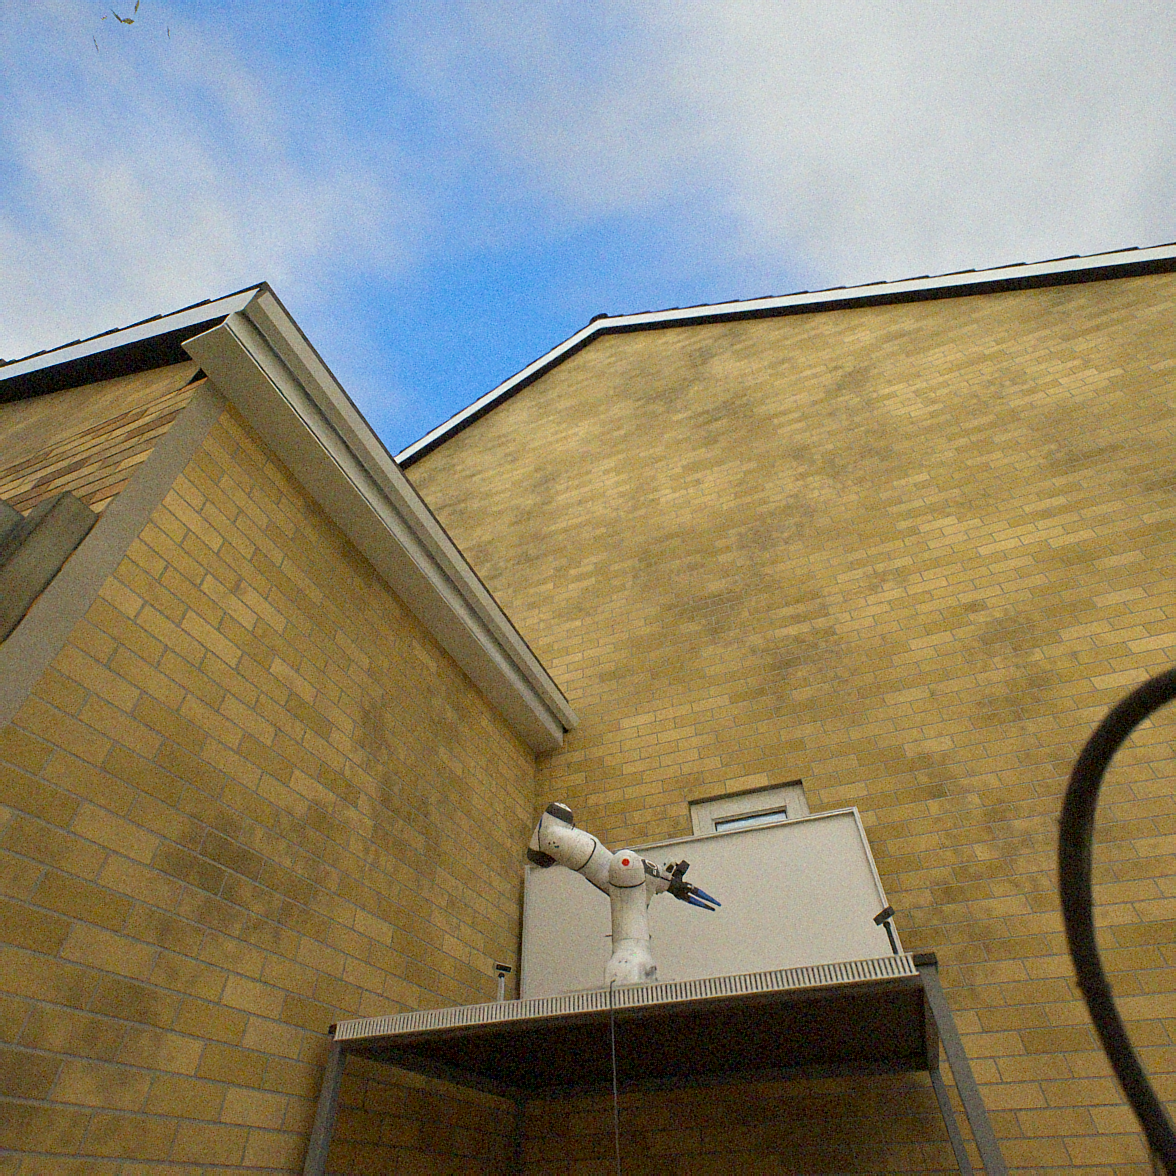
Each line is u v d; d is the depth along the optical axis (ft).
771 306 20.670
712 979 5.362
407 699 9.486
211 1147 5.175
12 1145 4.054
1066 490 12.761
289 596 7.705
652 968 6.018
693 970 9.414
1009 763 10.002
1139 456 12.655
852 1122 8.071
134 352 9.594
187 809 5.732
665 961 9.623
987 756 10.180
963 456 14.282
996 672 10.971
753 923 9.528
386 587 9.764
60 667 5.051
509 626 11.348
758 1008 5.961
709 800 11.531
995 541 12.608
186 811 5.718
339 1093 6.462
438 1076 7.507
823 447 16.130
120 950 4.919
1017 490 13.183
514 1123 8.869
